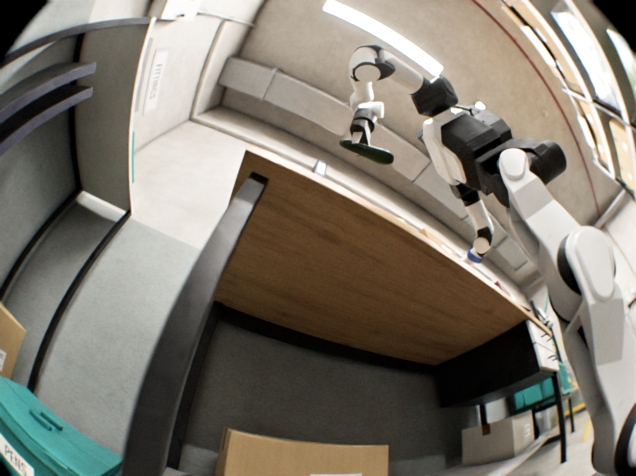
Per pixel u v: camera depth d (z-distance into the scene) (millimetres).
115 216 846
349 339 971
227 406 686
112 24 173
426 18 1195
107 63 344
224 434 441
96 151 599
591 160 1562
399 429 914
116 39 287
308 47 1604
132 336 644
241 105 2076
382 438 852
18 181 279
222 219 338
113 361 551
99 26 141
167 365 189
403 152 2123
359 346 1021
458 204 2462
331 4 1207
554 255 286
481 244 889
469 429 828
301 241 583
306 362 944
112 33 261
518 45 994
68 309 522
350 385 966
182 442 484
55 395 322
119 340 606
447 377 1085
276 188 477
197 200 1171
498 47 1171
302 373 904
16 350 218
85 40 221
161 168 1167
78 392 400
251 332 910
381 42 1494
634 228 1284
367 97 699
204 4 690
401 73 545
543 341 788
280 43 1573
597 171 1614
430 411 1054
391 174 2565
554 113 1426
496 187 513
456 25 1158
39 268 483
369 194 2160
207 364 744
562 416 594
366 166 2531
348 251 594
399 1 1112
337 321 861
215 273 281
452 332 885
